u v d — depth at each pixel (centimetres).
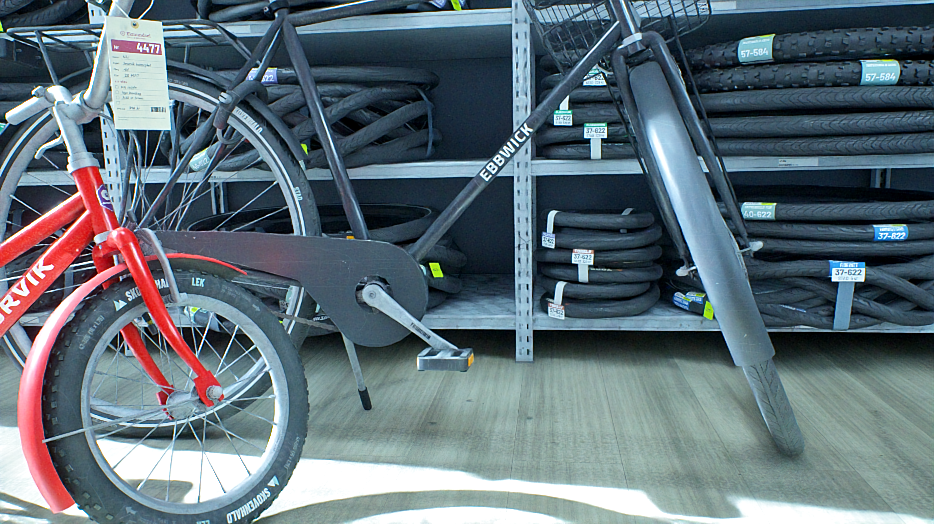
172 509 92.8
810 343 186.1
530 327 174.0
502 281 219.2
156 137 241.0
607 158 162.8
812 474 113.1
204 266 110.2
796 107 148.1
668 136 97.4
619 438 128.8
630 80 114.5
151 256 99.8
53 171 183.4
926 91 142.6
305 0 156.5
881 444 123.6
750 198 219.9
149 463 123.3
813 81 147.1
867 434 127.9
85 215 97.3
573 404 146.3
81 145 98.4
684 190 93.5
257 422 140.8
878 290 151.3
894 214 148.2
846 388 151.8
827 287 151.0
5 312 99.9
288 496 110.1
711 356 176.9
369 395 154.7
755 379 95.5
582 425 135.2
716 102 158.6
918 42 143.3
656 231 169.3
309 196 128.3
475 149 228.1
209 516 95.4
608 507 104.3
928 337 189.0
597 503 105.6
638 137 122.1
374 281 123.1
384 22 166.8
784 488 108.8
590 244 163.0
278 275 125.5
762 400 97.3
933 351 176.6
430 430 134.6
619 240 162.3
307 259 123.8
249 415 144.7
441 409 145.3
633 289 166.9
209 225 205.8
